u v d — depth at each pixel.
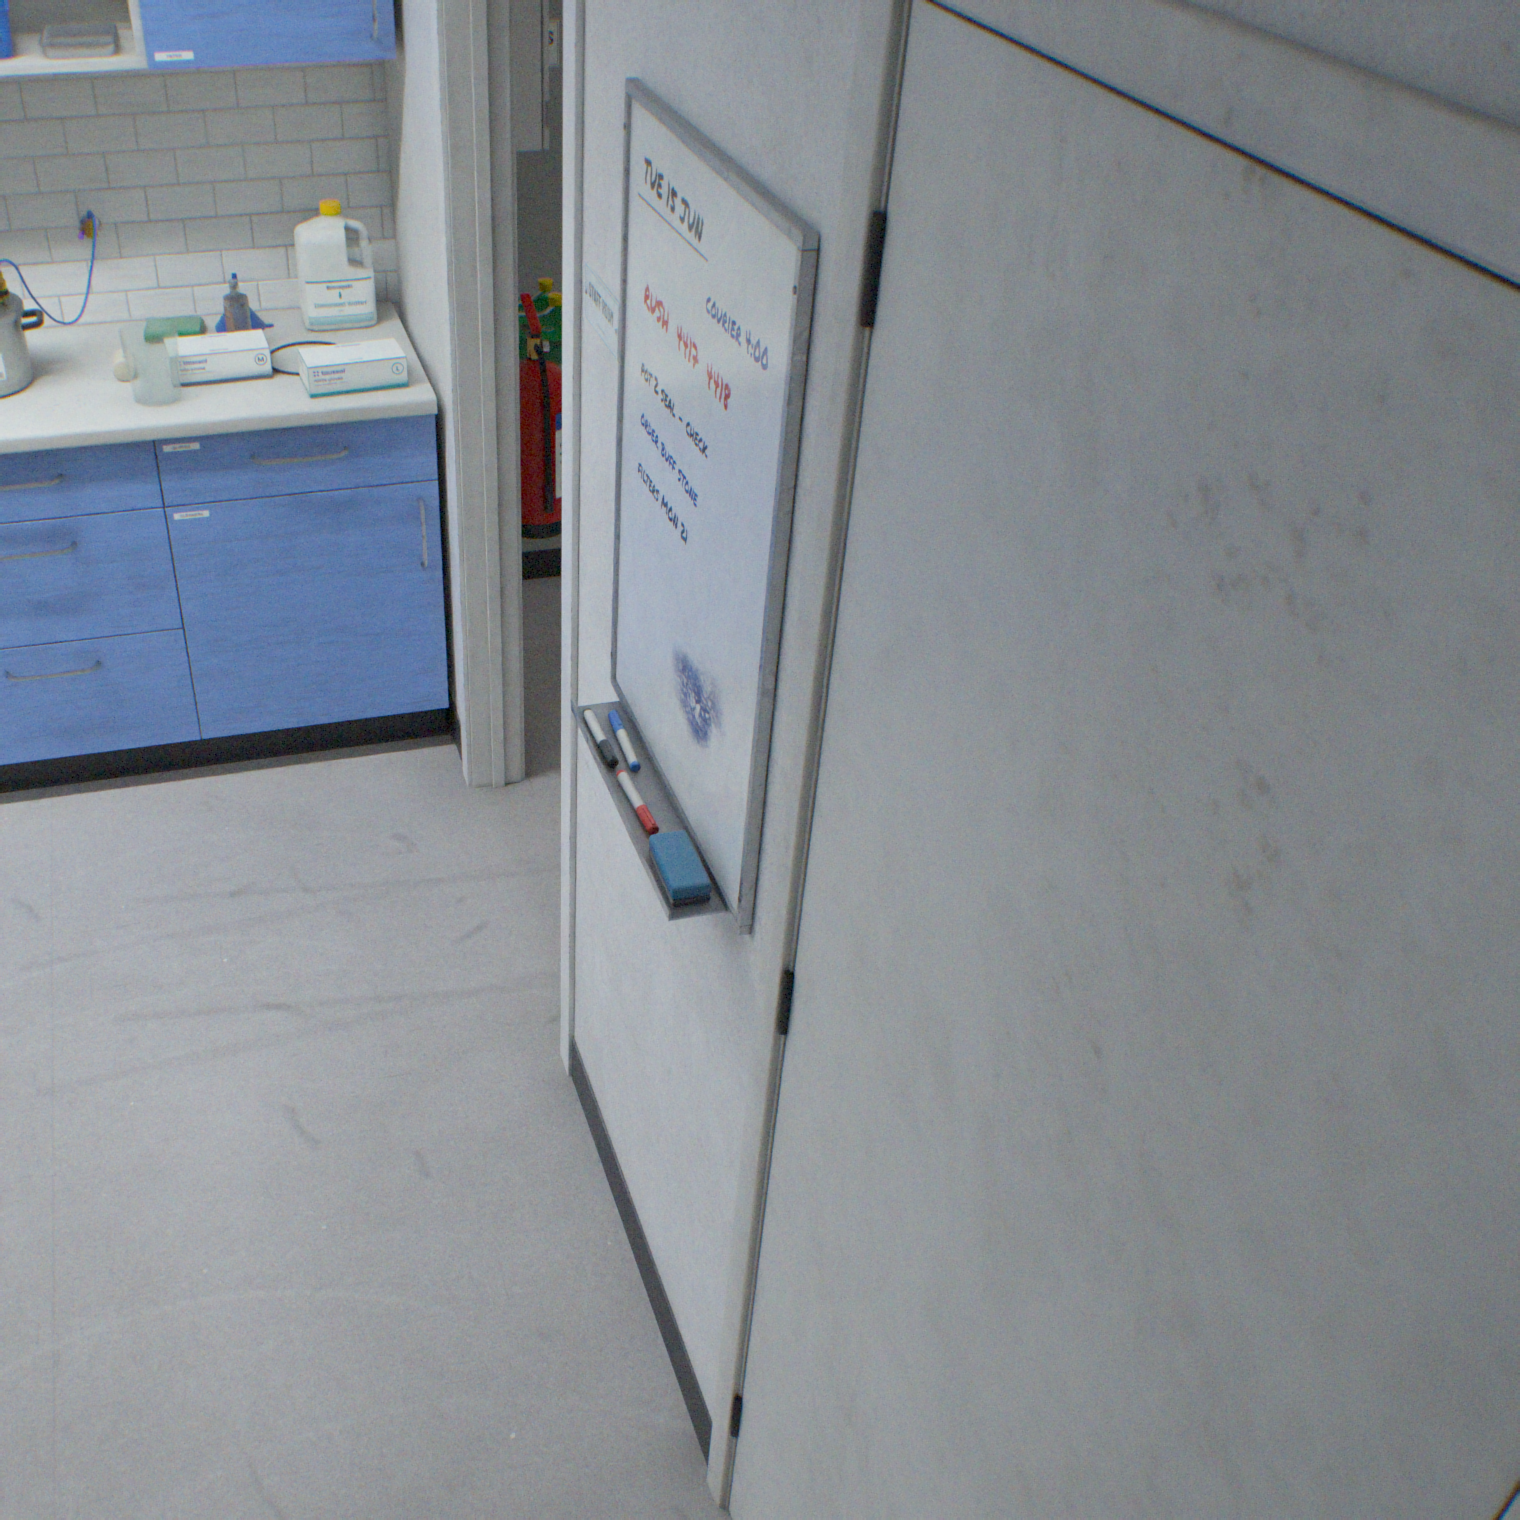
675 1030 2.355
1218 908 0.995
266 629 3.763
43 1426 2.594
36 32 3.431
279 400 3.484
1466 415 0.746
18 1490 2.507
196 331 3.730
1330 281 0.820
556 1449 2.568
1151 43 0.907
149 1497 2.500
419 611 3.832
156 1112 3.124
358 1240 2.887
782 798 1.704
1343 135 0.774
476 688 3.793
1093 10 0.956
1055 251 1.064
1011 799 1.238
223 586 3.672
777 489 1.575
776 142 1.493
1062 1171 1.246
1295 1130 0.952
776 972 1.819
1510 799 0.755
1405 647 0.806
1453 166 0.712
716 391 1.723
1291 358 0.857
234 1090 3.170
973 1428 1.493
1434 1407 0.869
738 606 1.757
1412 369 0.775
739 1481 2.388
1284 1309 0.989
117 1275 2.825
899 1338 1.647
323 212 3.677
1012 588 1.188
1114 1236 1.182
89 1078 3.193
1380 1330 0.903
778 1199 1.987
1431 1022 0.828
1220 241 0.899
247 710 3.881
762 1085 1.934
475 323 3.268
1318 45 0.801
